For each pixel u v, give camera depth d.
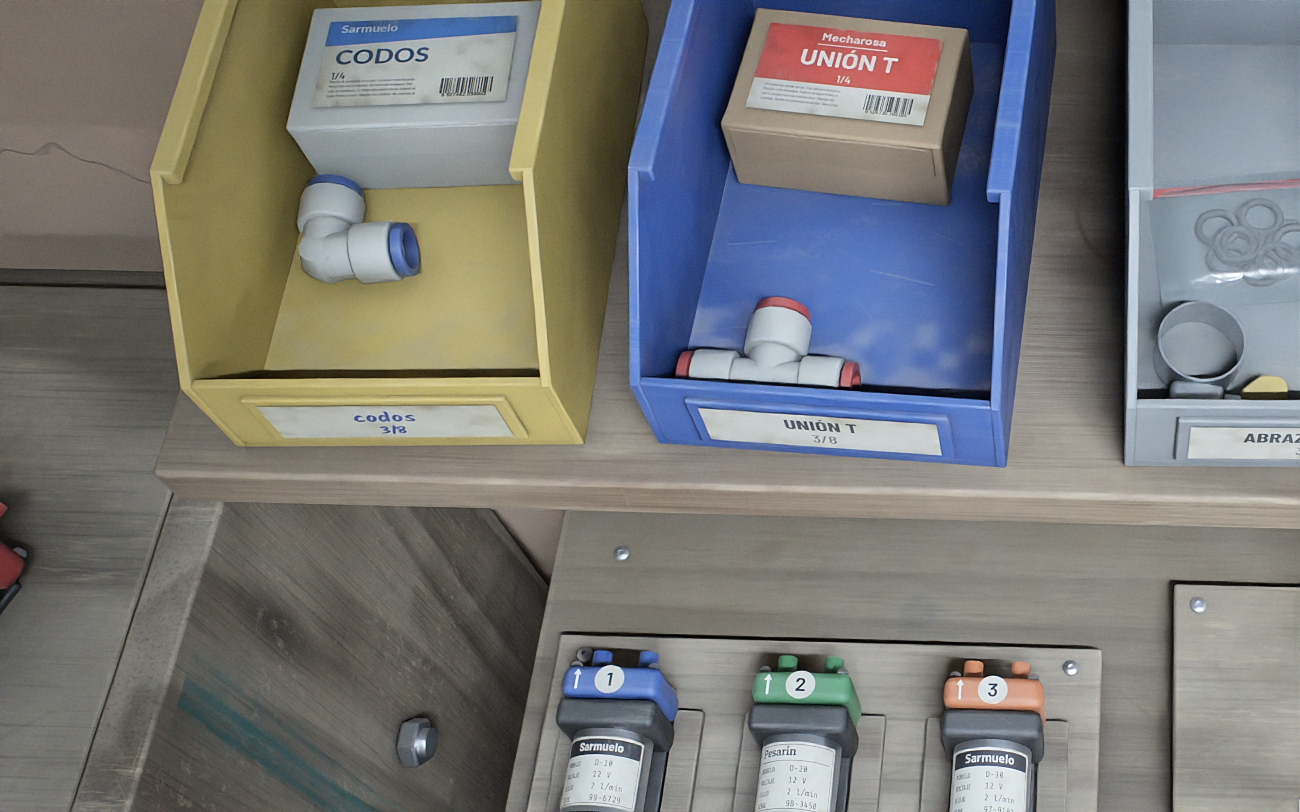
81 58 0.624
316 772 0.732
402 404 0.461
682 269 0.486
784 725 0.730
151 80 0.634
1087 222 0.522
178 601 0.630
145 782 0.602
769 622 0.818
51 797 0.595
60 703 0.611
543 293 0.448
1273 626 0.797
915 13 0.541
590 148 0.491
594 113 0.496
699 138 0.494
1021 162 0.458
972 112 0.538
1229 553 0.832
